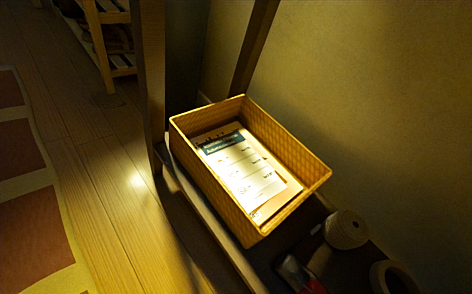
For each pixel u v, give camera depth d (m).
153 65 0.350
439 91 0.320
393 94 0.366
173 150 0.493
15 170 0.552
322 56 0.432
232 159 0.515
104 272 0.463
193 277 0.496
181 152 0.457
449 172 0.348
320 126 0.497
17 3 1.112
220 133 0.568
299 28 0.446
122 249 0.499
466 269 0.382
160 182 0.635
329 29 0.403
